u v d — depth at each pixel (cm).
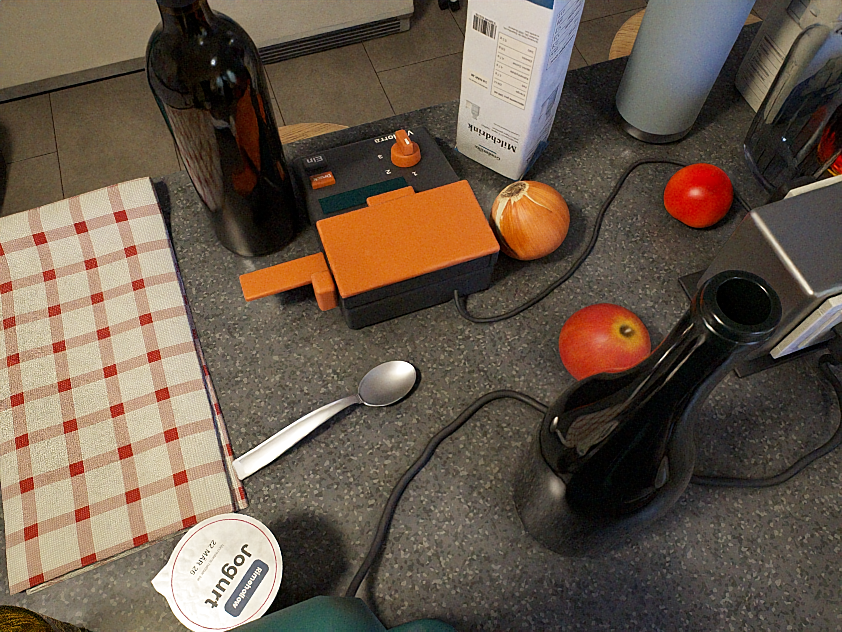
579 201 63.4
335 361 55.5
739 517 49.9
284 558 48.2
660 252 60.8
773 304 23.9
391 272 51.8
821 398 54.4
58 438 51.4
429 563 48.2
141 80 195.8
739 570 48.2
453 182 57.4
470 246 53.0
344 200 56.6
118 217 59.9
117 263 58.7
